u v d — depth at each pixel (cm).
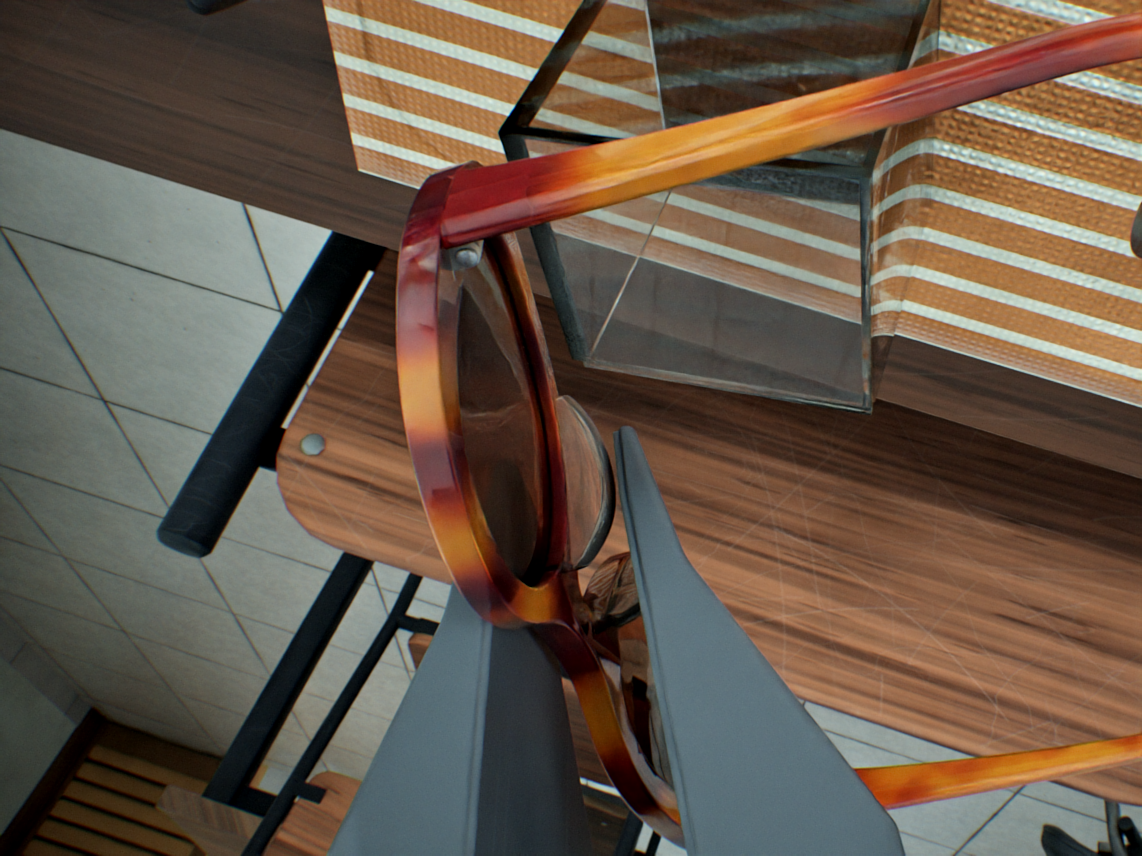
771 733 12.9
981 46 27.9
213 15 34.7
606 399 48.4
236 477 45.7
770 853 11.9
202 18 35.0
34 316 216.0
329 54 34.6
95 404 238.8
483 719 13.8
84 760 462.2
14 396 247.4
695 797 12.5
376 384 47.9
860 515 46.9
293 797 144.9
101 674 418.7
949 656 44.6
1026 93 28.5
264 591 298.7
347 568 176.7
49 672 431.3
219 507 45.1
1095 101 28.2
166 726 454.7
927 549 46.5
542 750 15.9
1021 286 33.7
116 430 246.0
